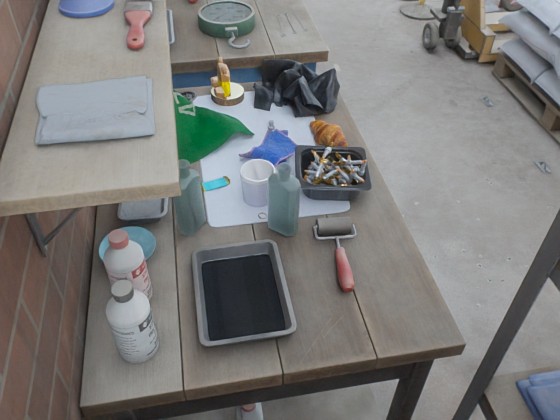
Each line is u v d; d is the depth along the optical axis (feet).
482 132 9.407
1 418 1.959
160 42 2.984
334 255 3.809
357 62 11.185
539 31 9.307
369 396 5.125
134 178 2.137
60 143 2.300
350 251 3.838
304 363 3.188
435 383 5.938
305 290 3.581
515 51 10.105
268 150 4.419
